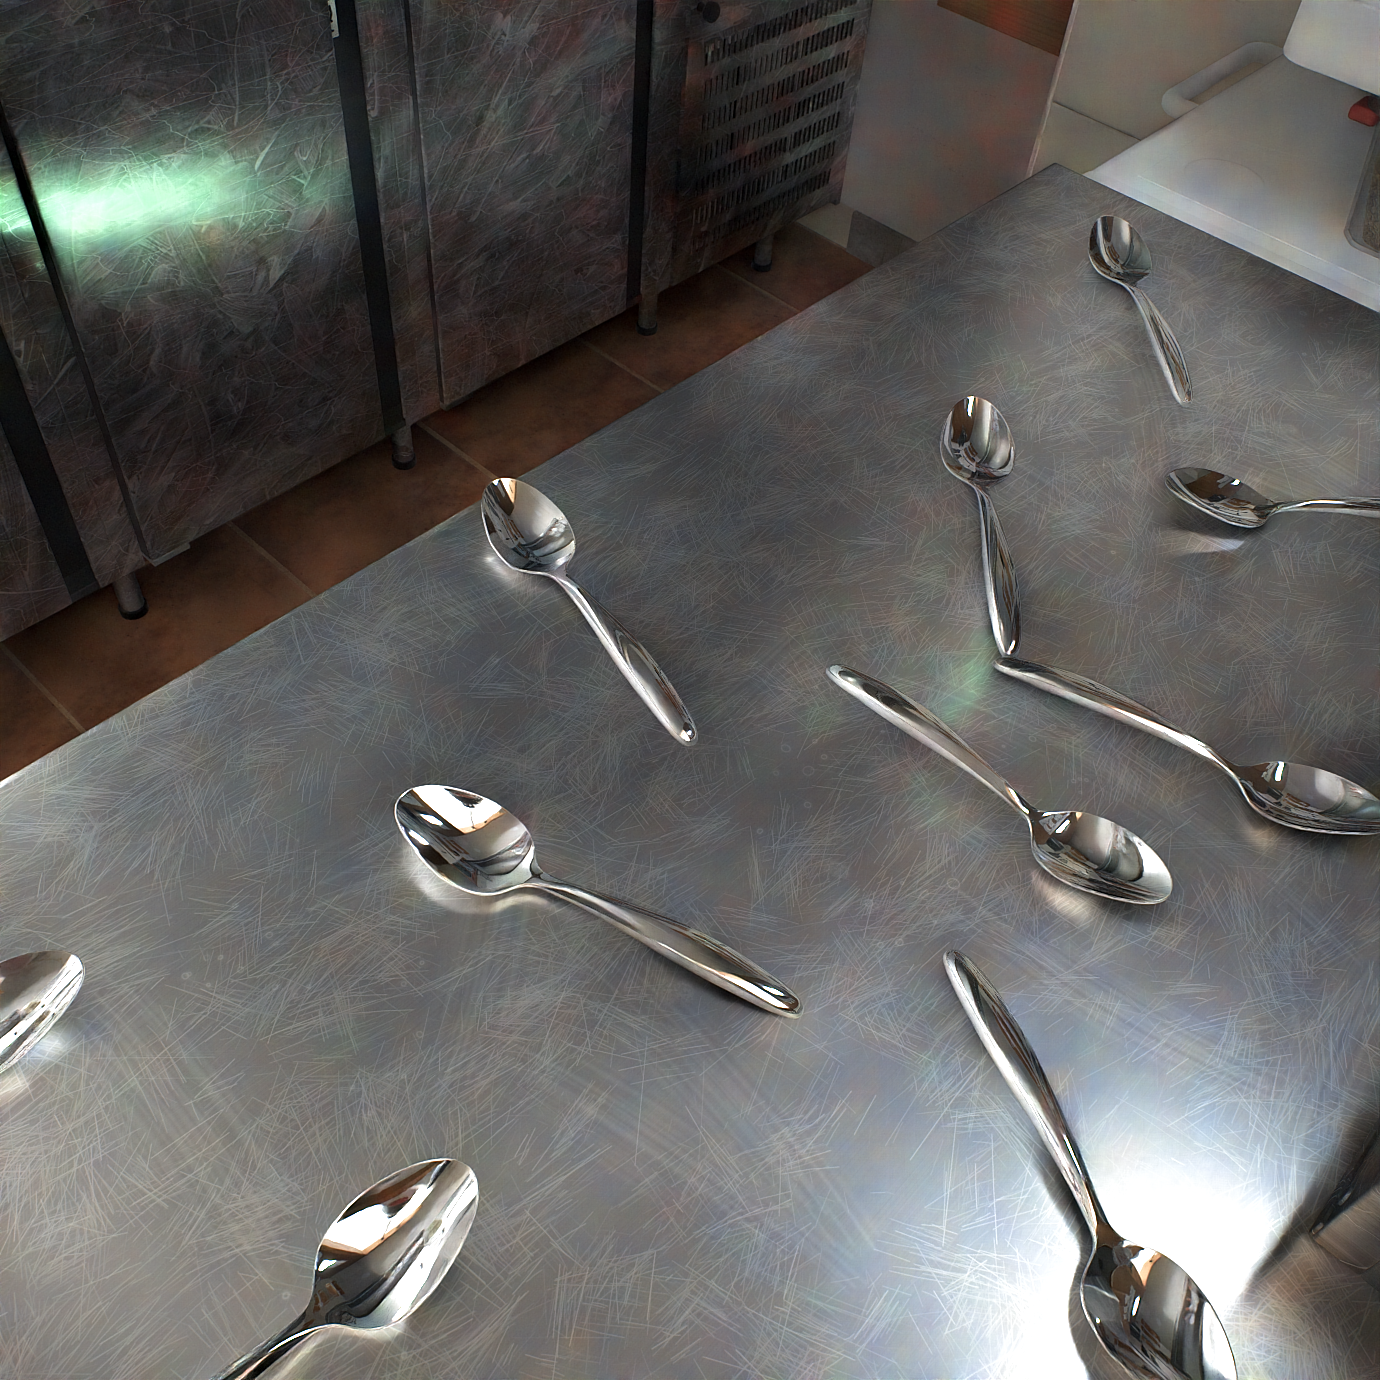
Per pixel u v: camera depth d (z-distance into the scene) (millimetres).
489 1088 402
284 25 1298
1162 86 1421
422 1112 396
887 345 670
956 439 615
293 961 426
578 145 1689
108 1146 383
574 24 1572
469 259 1660
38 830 451
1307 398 665
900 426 628
